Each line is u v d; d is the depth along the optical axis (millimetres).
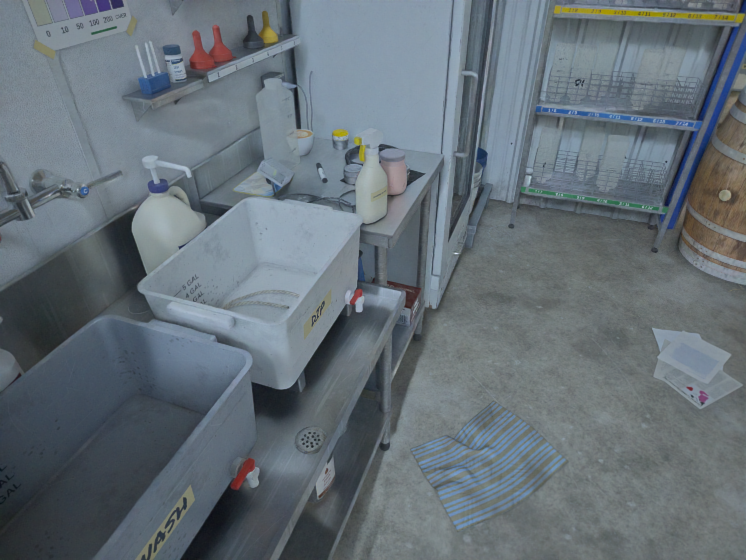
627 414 1978
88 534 851
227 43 1520
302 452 1053
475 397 2049
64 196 1103
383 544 1571
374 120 1896
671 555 1542
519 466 1790
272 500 967
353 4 1684
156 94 1203
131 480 932
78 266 1156
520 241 3028
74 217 1137
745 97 2396
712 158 2560
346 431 1652
